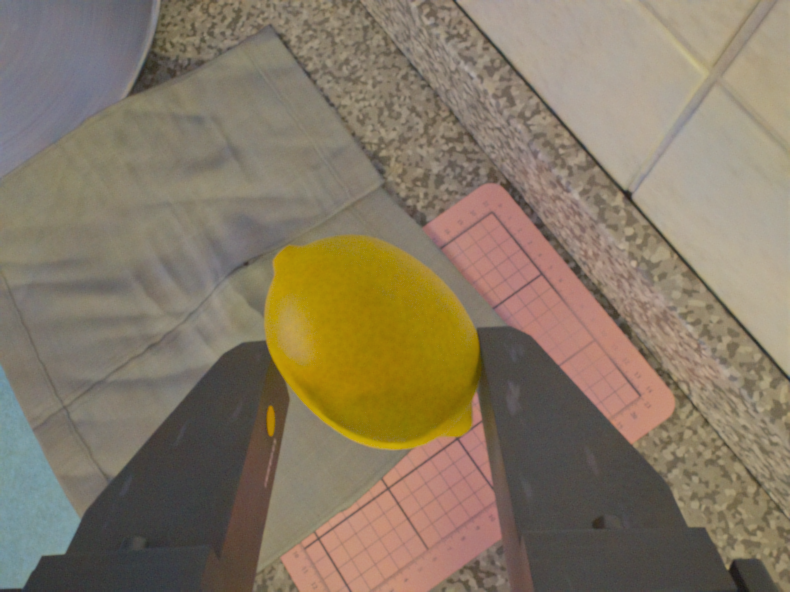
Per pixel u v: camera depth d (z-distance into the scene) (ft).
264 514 0.501
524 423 0.466
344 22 1.362
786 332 0.823
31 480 1.223
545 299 1.165
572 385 0.497
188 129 1.346
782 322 0.816
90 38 1.437
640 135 0.835
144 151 1.339
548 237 1.200
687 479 1.077
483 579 1.086
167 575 0.361
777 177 0.652
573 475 0.423
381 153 1.284
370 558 1.108
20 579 1.184
